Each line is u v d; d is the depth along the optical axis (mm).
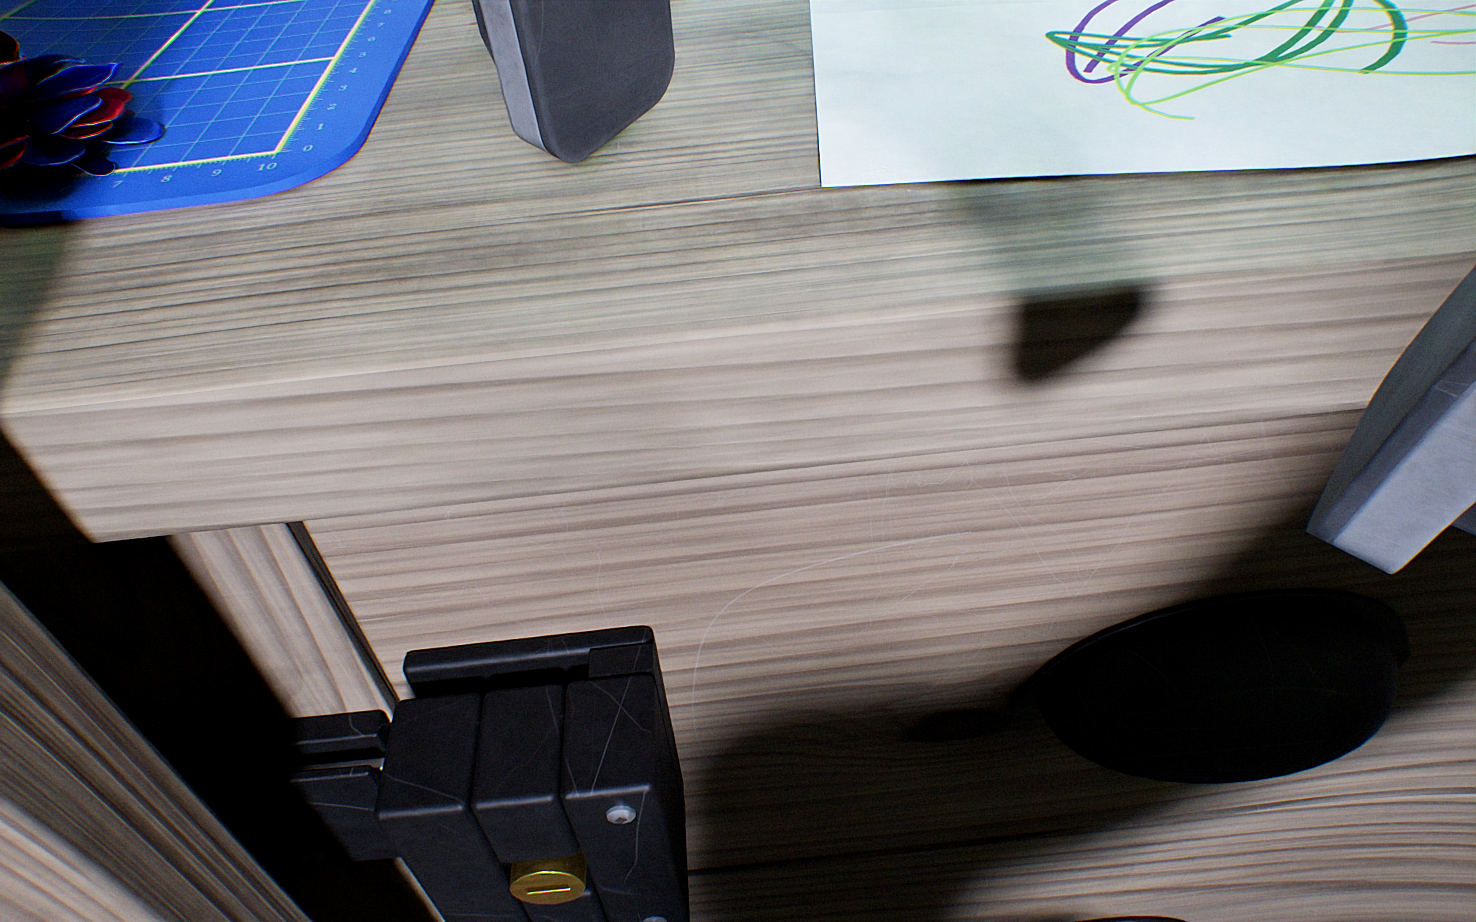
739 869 303
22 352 146
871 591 211
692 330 138
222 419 139
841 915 332
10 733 128
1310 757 224
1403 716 268
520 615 208
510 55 102
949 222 153
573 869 204
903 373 143
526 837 193
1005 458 186
